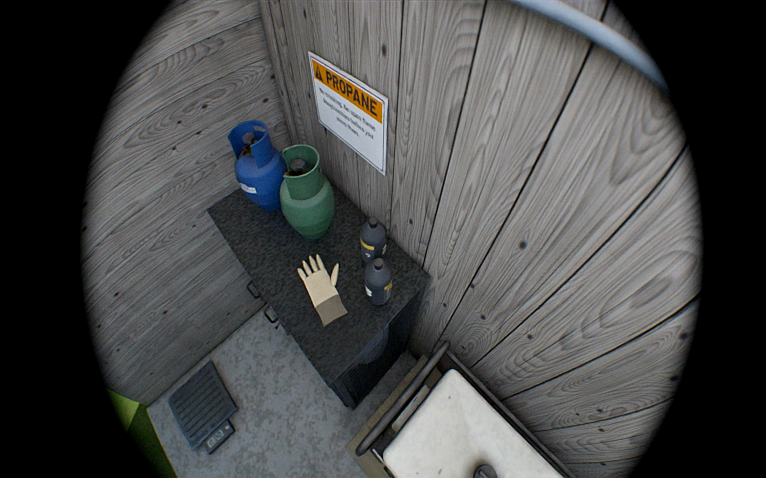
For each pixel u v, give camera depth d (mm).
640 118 349
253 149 952
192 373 1709
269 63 1064
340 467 1509
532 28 396
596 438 821
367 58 700
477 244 780
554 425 982
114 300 1060
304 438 1575
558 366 792
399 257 1110
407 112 704
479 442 904
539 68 424
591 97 388
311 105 1056
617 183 425
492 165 603
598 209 474
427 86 613
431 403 967
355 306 997
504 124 529
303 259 1085
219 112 1027
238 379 1718
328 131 1067
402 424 1151
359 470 1507
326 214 1022
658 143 344
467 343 1161
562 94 419
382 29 612
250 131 1040
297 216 974
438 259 976
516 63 447
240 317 1849
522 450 891
